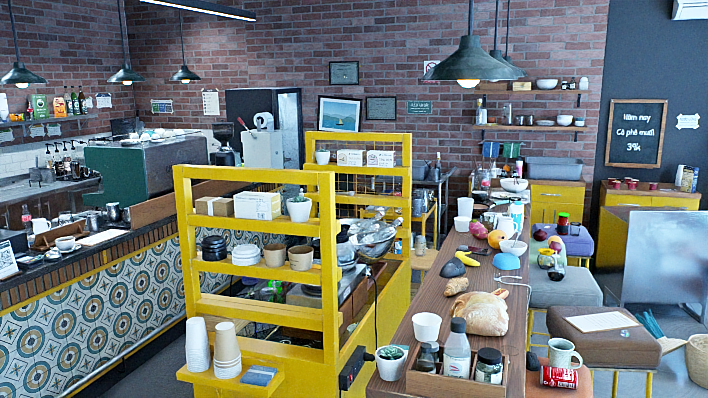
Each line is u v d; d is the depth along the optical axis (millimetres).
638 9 4438
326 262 1615
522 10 4730
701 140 4502
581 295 2655
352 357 1828
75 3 5452
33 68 5040
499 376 1243
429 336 1540
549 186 4608
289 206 1618
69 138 5481
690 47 4378
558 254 3171
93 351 3013
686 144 4546
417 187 5421
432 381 1277
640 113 4597
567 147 4866
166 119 6247
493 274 2070
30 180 4759
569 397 1772
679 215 3671
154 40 6056
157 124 6305
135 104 6346
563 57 4709
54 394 2775
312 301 1831
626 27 4496
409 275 2718
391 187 5515
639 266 3780
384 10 5132
